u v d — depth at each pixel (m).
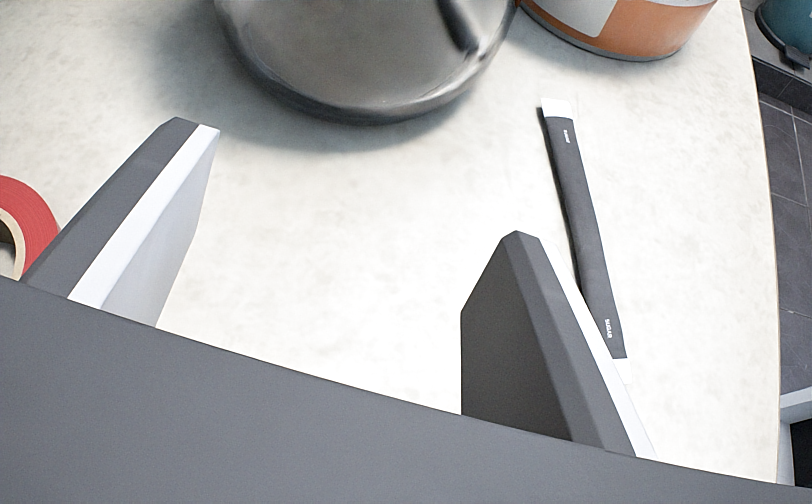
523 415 0.078
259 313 0.195
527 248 0.100
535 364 0.079
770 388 0.208
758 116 0.271
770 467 0.194
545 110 0.242
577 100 0.255
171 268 0.091
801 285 1.282
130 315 0.069
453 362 0.197
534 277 0.092
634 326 0.211
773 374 0.211
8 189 0.180
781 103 1.548
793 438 0.424
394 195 0.221
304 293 0.200
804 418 0.418
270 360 0.189
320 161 0.223
